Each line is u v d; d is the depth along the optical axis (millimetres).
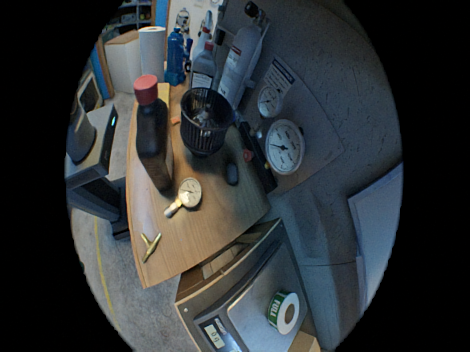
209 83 395
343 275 148
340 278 155
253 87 356
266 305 162
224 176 358
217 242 265
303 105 221
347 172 155
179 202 244
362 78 80
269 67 274
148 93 97
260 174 302
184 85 456
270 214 411
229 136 444
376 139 82
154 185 220
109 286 309
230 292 178
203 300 160
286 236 326
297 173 278
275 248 252
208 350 103
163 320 467
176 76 401
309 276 260
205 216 279
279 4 160
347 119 136
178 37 282
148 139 124
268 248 279
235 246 529
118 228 461
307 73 189
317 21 110
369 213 100
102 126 201
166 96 312
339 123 155
